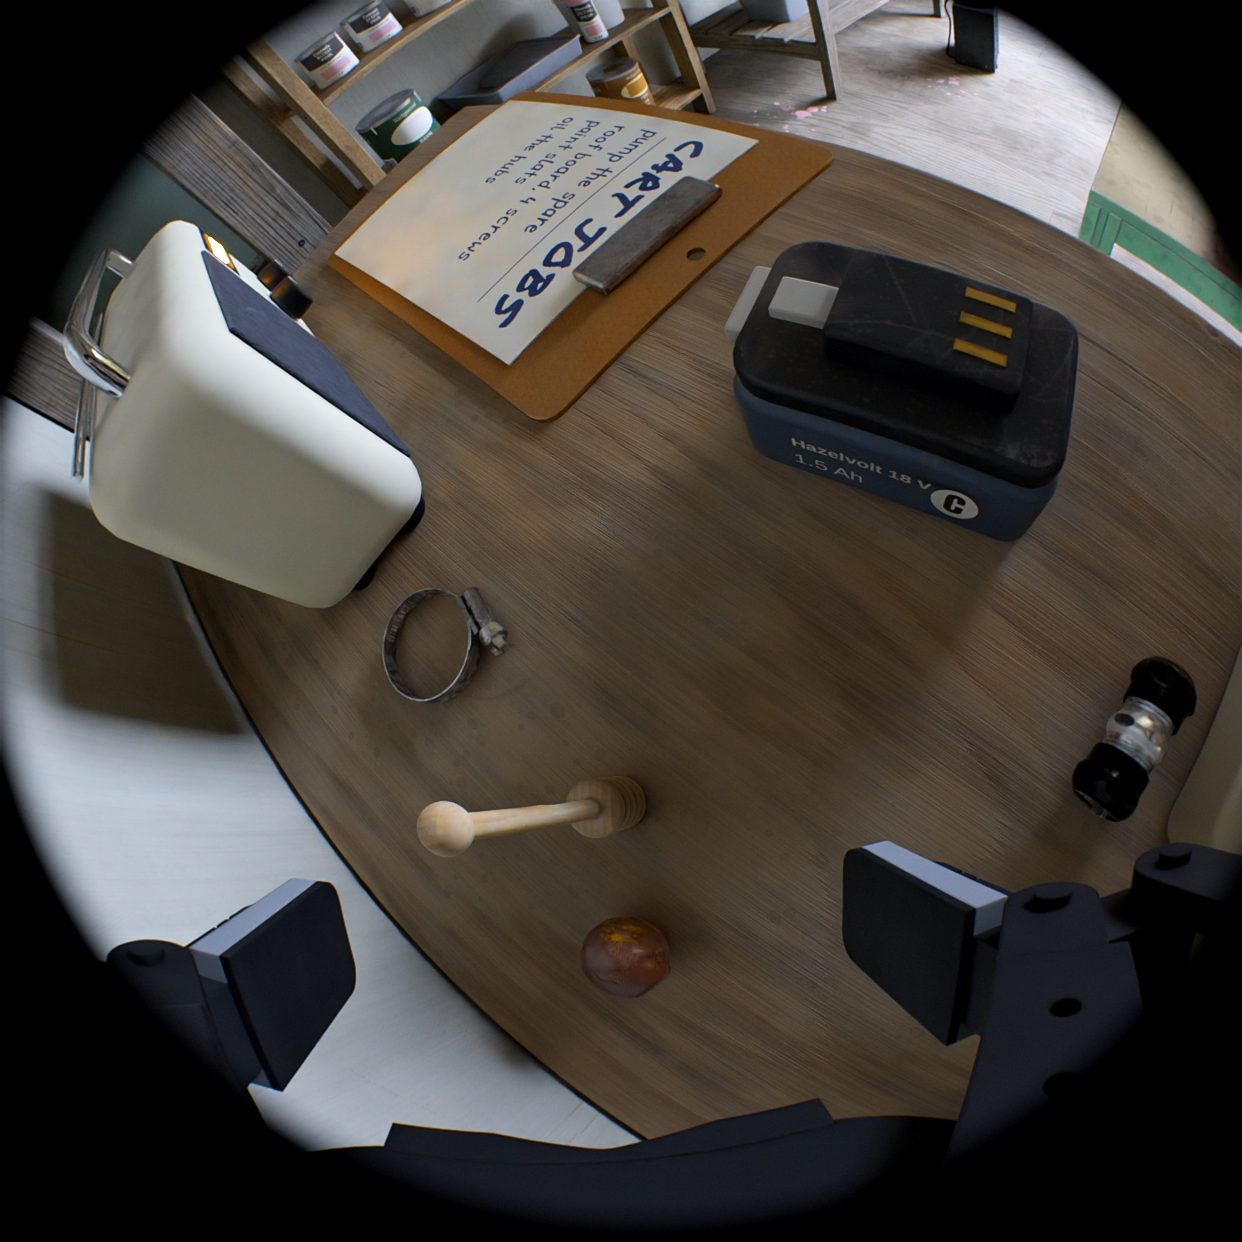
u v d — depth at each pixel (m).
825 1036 0.162
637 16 1.151
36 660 0.157
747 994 0.176
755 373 0.177
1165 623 0.163
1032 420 0.147
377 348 0.324
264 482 0.180
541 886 0.210
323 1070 0.120
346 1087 0.119
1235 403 0.165
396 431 0.296
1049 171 1.152
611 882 0.203
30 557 0.195
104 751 0.164
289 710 0.272
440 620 0.255
